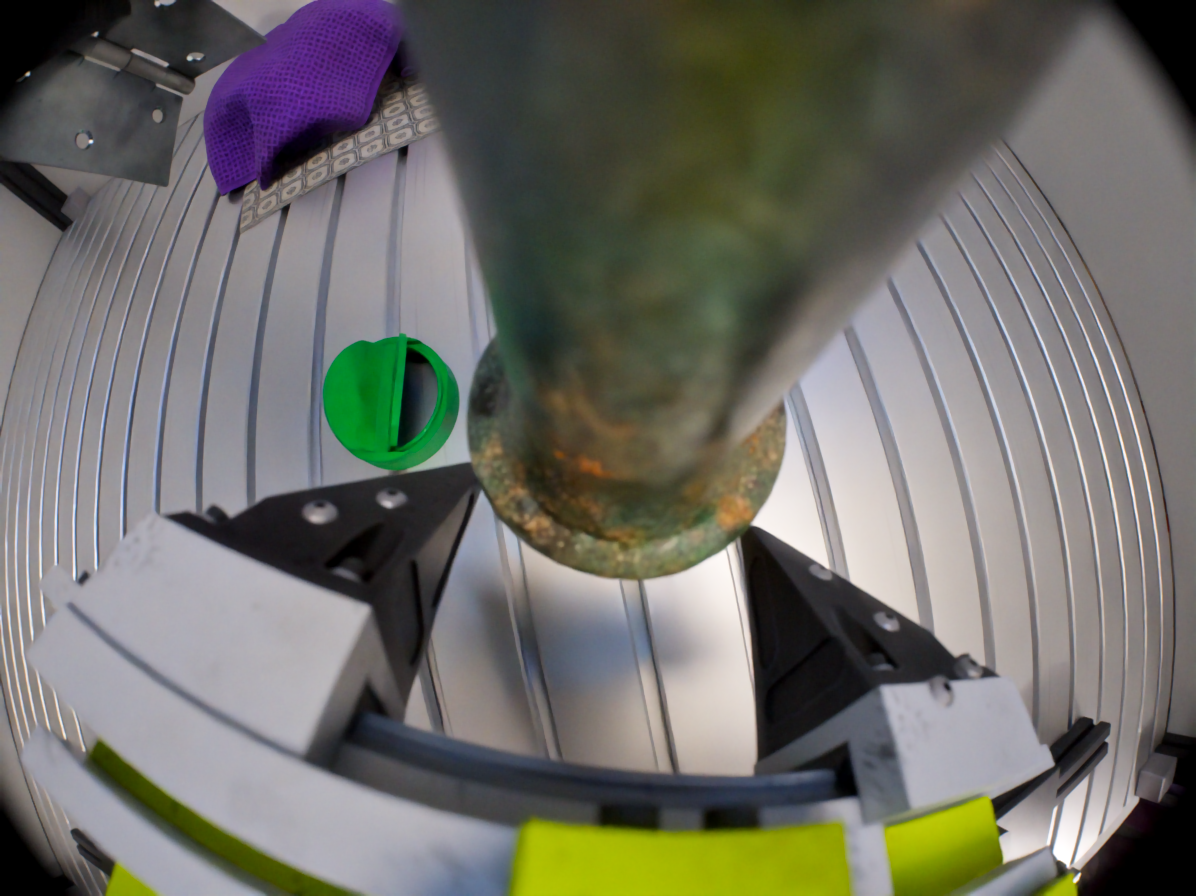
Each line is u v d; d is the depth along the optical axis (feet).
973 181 0.844
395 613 0.182
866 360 0.702
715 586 0.617
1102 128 0.487
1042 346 0.713
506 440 0.274
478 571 0.630
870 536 0.625
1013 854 0.332
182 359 0.743
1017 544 0.604
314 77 0.684
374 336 0.728
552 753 0.594
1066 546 0.595
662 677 0.587
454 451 0.674
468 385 0.700
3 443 0.731
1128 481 0.622
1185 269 0.385
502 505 0.279
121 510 0.661
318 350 0.754
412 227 0.788
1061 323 0.727
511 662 0.596
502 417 0.277
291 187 0.851
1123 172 0.489
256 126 0.695
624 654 0.597
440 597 0.276
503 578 0.627
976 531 0.622
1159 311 0.530
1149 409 0.639
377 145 0.864
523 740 0.566
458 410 0.686
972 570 0.599
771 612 0.293
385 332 0.733
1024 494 0.627
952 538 0.616
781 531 0.633
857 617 0.236
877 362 0.697
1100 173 0.581
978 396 0.679
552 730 0.604
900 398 0.680
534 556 0.634
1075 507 0.611
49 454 0.704
